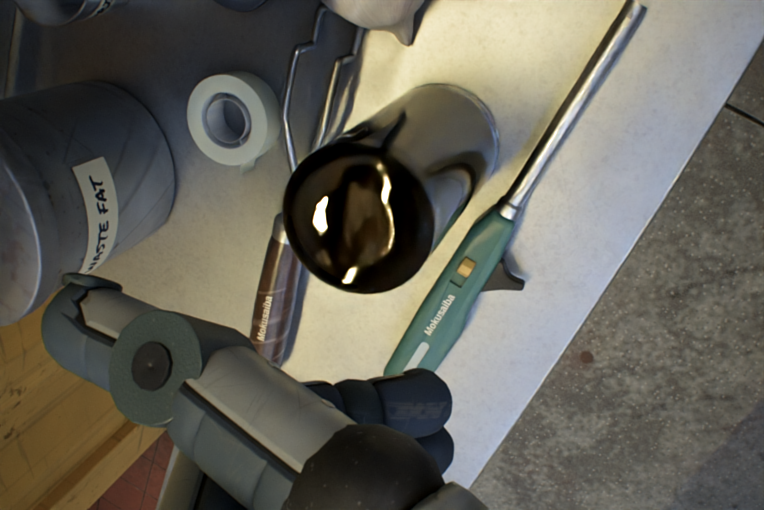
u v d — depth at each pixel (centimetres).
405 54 35.6
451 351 42.1
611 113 33.4
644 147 33.6
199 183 43.1
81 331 9.8
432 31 34.7
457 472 45.8
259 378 8.8
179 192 43.9
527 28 33.1
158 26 39.5
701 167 111.3
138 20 39.8
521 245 37.8
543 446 144.0
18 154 31.7
